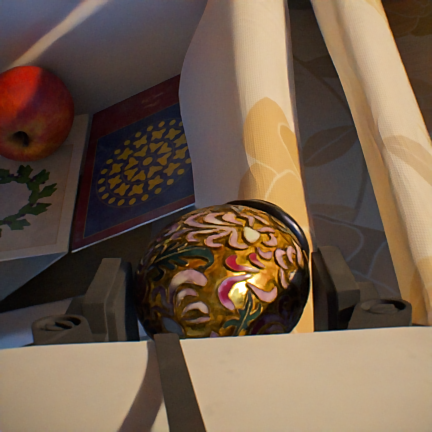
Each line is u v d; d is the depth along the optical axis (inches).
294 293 8.18
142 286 8.03
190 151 16.40
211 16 17.65
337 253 8.28
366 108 13.33
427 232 10.79
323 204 16.31
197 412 4.00
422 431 3.99
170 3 22.01
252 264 7.87
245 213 8.62
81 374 5.06
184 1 21.98
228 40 15.68
